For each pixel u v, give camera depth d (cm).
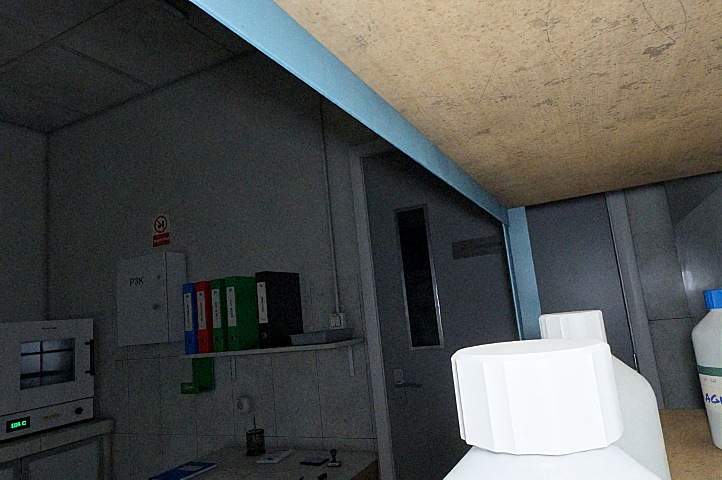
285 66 23.0
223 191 250.6
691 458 48.3
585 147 50.8
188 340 216.5
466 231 191.8
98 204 294.7
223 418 236.2
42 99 279.1
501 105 37.6
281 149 236.5
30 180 310.8
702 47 31.6
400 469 194.3
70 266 300.9
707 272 122.0
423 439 191.3
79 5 205.4
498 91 35.0
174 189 266.8
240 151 248.1
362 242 210.1
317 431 212.5
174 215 264.8
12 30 217.0
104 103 292.2
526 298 78.3
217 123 257.2
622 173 64.0
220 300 210.4
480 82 33.3
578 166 58.1
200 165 259.7
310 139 229.4
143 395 261.9
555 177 62.4
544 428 9.7
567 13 26.2
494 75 32.5
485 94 35.3
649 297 161.7
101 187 295.0
